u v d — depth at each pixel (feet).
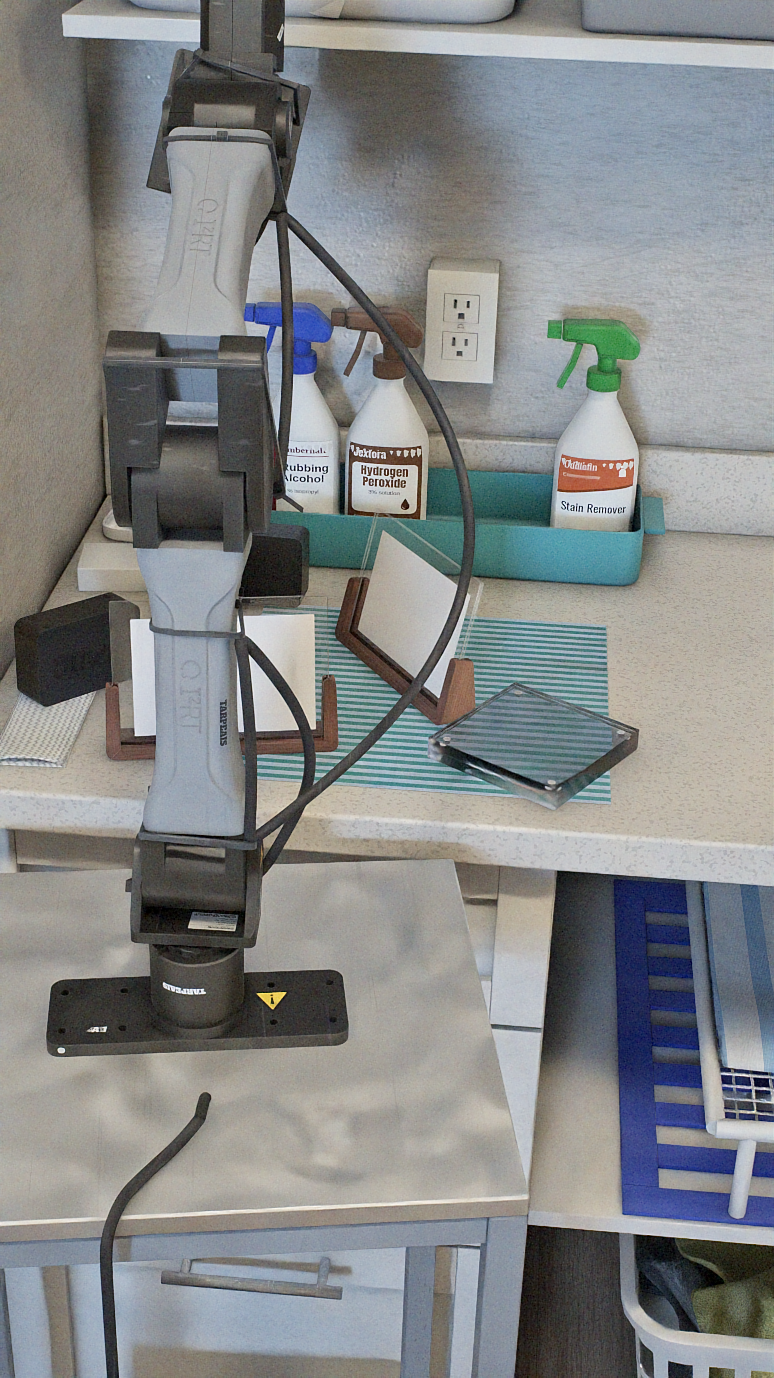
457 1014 4.182
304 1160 3.761
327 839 4.870
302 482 6.199
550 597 6.004
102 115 6.045
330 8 5.027
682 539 6.435
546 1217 5.655
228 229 3.658
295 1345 5.960
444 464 6.448
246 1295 5.872
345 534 6.072
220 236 3.642
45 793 4.889
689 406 6.338
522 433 6.438
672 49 4.917
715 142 5.914
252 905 3.960
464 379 6.192
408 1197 3.679
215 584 3.663
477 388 6.375
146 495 3.583
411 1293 5.355
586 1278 7.454
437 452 6.430
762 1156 5.861
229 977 4.006
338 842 4.871
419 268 6.193
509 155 5.991
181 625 3.701
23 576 5.636
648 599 6.012
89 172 6.109
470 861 4.863
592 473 6.090
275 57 4.080
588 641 5.734
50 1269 5.857
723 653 5.696
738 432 6.367
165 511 3.604
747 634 5.813
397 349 4.037
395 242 6.159
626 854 4.810
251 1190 3.683
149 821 3.887
